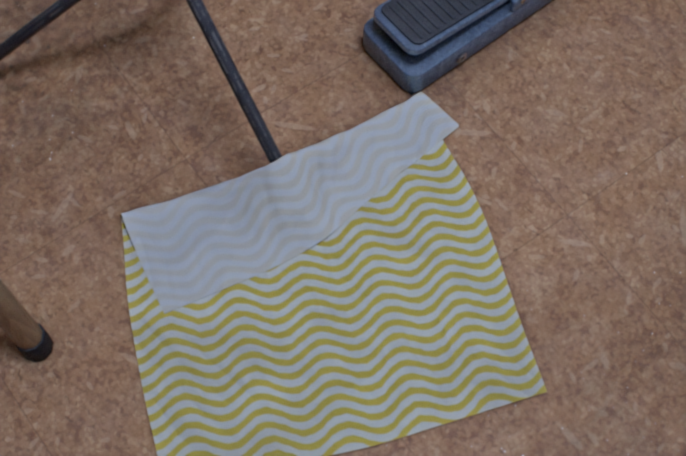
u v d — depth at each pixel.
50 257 1.465
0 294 1.292
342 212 1.489
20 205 1.493
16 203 1.494
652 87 1.574
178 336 1.423
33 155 1.523
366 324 1.432
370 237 1.478
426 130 1.540
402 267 1.462
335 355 1.416
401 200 1.500
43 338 1.388
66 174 1.512
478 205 1.498
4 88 1.563
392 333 1.428
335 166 1.507
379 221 1.488
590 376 1.409
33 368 1.406
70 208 1.492
